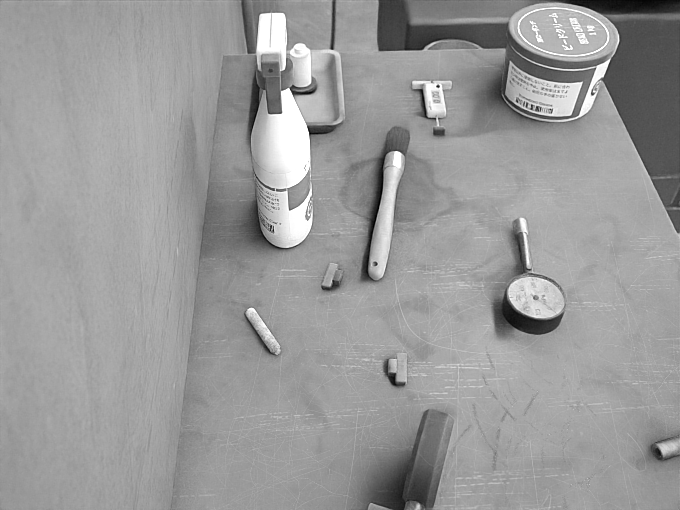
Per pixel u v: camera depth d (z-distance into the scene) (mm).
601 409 676
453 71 1041
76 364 390
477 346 724
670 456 636
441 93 986
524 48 903
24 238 326
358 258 802
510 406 678
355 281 780
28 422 324
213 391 689
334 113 965
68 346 378
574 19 949
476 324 742
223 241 819
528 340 728
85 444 400
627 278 782
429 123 962
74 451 382
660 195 1825
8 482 302
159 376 587
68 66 392
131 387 500
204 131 867
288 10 2691
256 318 734
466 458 644
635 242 818
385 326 740
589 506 614
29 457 324
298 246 814
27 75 335
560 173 895
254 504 616
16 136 320
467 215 847
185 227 723
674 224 1893
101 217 443
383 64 1053
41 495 336
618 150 924
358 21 2639
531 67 913
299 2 2729
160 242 606
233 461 642
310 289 773
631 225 836
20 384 317
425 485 564
